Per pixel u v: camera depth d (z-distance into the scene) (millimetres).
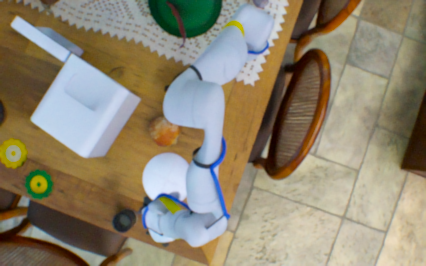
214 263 2362
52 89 1335
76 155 1589
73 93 1348
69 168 1588
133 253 2360
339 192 2374
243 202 2369
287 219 2370
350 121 2381
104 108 1333
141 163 1590
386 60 2389
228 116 1595
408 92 2387
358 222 2374
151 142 1592
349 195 2374
